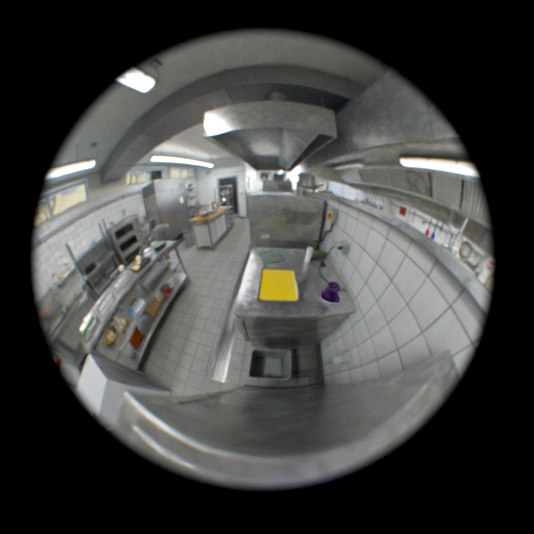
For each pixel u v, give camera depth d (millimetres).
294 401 223
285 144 1355
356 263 664
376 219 439
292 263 1042
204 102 344
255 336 849
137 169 1408
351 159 1335
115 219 1220
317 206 1071
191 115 493
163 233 2665
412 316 162
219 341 1206
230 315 1542
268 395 355
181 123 570
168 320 1296
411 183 502
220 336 1247
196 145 1917
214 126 563
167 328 1180
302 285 820
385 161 702
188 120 570
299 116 475
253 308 673
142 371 473
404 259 260
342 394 167
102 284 762
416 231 164
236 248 3107
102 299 387
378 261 446
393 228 320
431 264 110
